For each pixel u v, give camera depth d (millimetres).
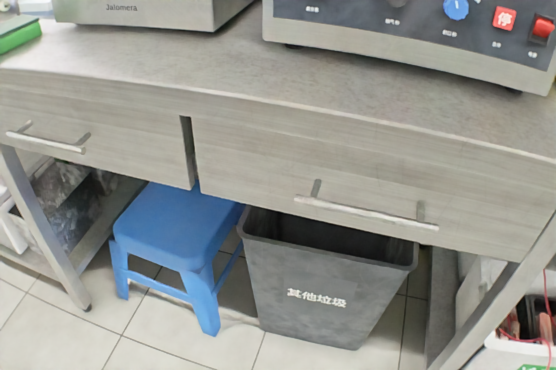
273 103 406
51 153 605
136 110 491
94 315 1116
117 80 442
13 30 513
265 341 1092
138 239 974
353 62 486
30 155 1058
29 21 532
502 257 477
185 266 953
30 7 643
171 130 497
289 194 511
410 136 385
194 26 517
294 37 471
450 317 960
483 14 383
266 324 1073
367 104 407
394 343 1092
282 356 1059
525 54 394
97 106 506
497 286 572
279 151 470
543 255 479
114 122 516
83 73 452
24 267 1223
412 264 747
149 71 452
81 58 486
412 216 477
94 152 570
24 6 645
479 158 376
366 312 896
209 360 1039
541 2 350
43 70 465
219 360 1041
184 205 1072
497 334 850
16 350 989
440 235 484
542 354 674
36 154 1062
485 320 603
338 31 450
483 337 636
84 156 583
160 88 433
